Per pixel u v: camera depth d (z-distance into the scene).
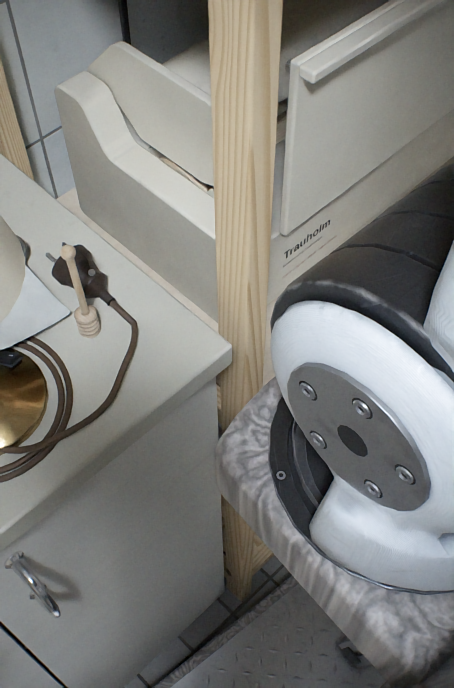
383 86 0.761
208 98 0.740
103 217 0.985
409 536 0.310
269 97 0.508
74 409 0.643
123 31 0.921
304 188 0.773
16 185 0.796
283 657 1.213
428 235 0.270
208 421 0.805
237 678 1.195
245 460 0.395
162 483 0.818
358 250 0.280
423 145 0.956
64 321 0.695
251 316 0.697
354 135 0.781
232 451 0.398
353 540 0.325
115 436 0.629
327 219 0.885
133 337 0.671
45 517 0.669
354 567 0.349
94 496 0.716
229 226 0.615
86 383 0.657
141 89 0.812
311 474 0.384
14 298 0.498
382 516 0.311
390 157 0.906
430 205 0.287
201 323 0.692
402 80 0.783
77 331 0.689
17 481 0.606
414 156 0.956
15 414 0.624
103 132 0.860
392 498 0.292
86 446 0.623
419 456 0.260
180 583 1.103
